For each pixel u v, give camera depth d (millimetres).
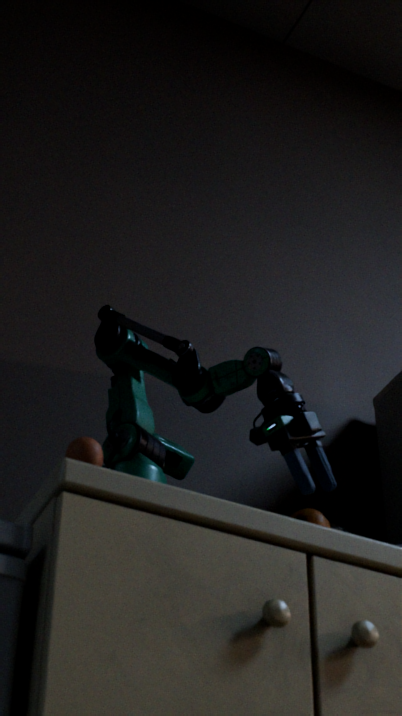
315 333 2730
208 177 2866
